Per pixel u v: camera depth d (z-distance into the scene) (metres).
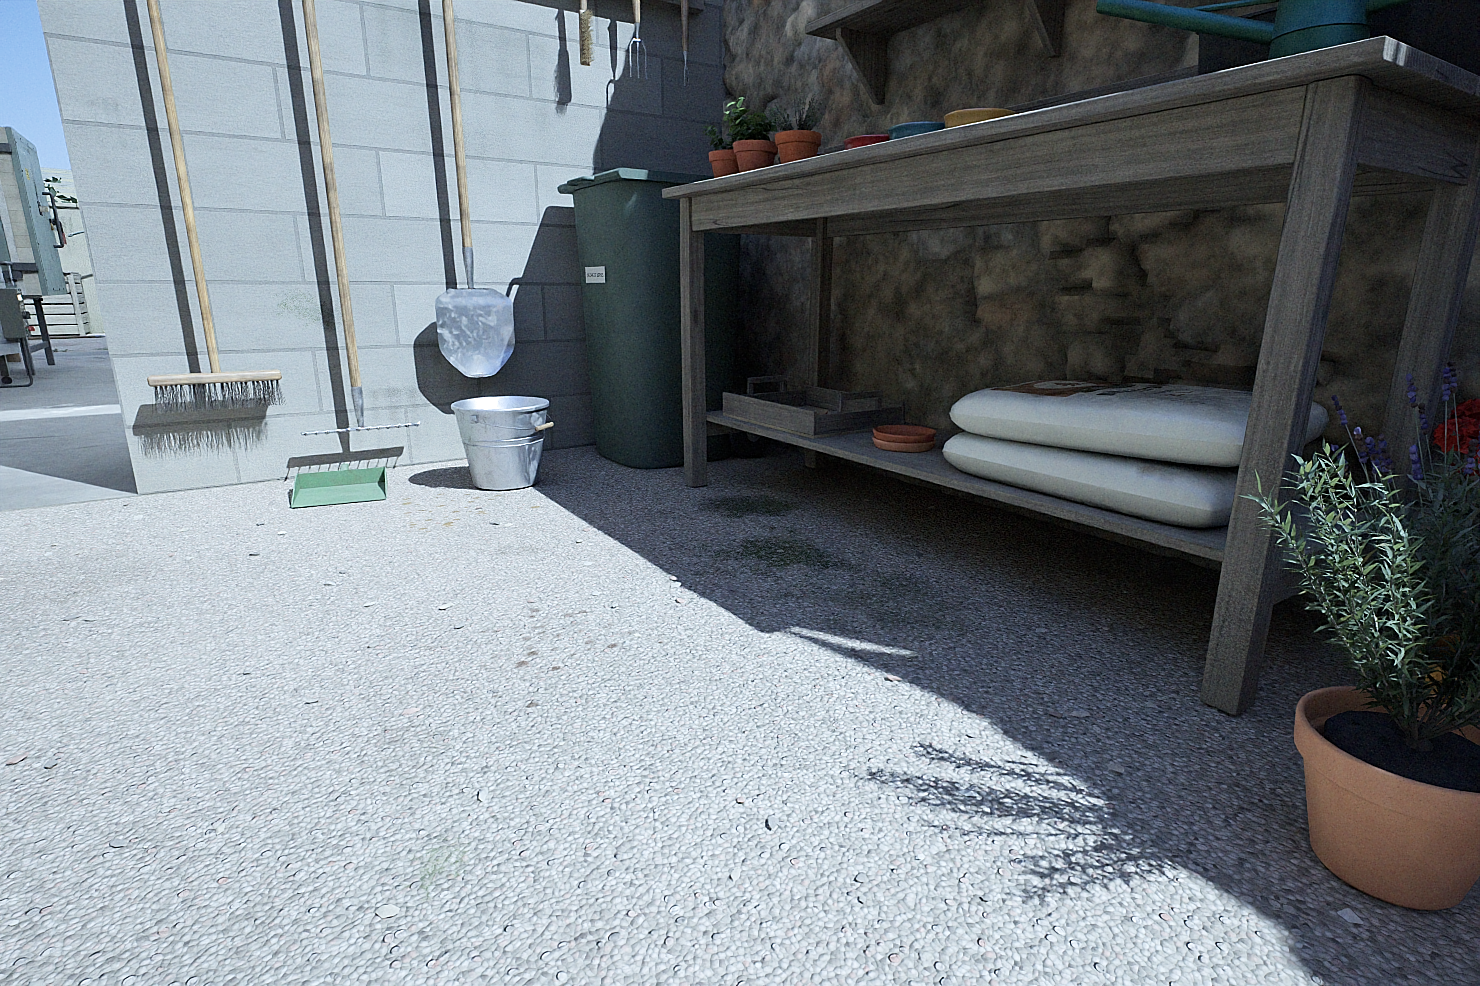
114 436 3.152
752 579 1.650
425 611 1.483
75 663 1.275
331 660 1.288
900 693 1.189
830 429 2.013
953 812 0.921
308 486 2.351
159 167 2.144
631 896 0.792
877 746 1.052
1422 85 0.961
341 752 1.035
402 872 0.824
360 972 0.704
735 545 1.868
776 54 2.692
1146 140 1.121
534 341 2.815
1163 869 0.831
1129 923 0.761
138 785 0.965
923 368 2.332
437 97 2.476
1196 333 1.667
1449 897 0.760
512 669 1.259
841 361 2.646
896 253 2.360
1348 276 1.432
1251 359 1.597
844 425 2.036
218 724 1.100
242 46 2.184
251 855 0.846
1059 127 1.220
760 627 1.417
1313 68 0.907
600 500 2.256
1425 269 1.241
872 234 2.435
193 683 1.213
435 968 0.708
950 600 1.544
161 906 0.777
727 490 2.371
